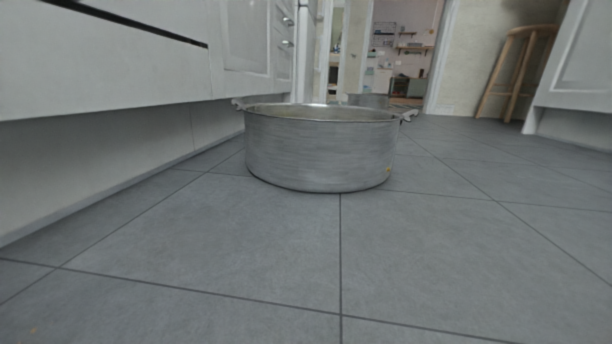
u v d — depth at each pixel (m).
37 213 0.314
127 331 0.194
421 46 5.358
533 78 1.947
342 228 0.349
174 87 0.455
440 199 0.457
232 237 0.317
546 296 0.247
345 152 0.422
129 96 0.359
